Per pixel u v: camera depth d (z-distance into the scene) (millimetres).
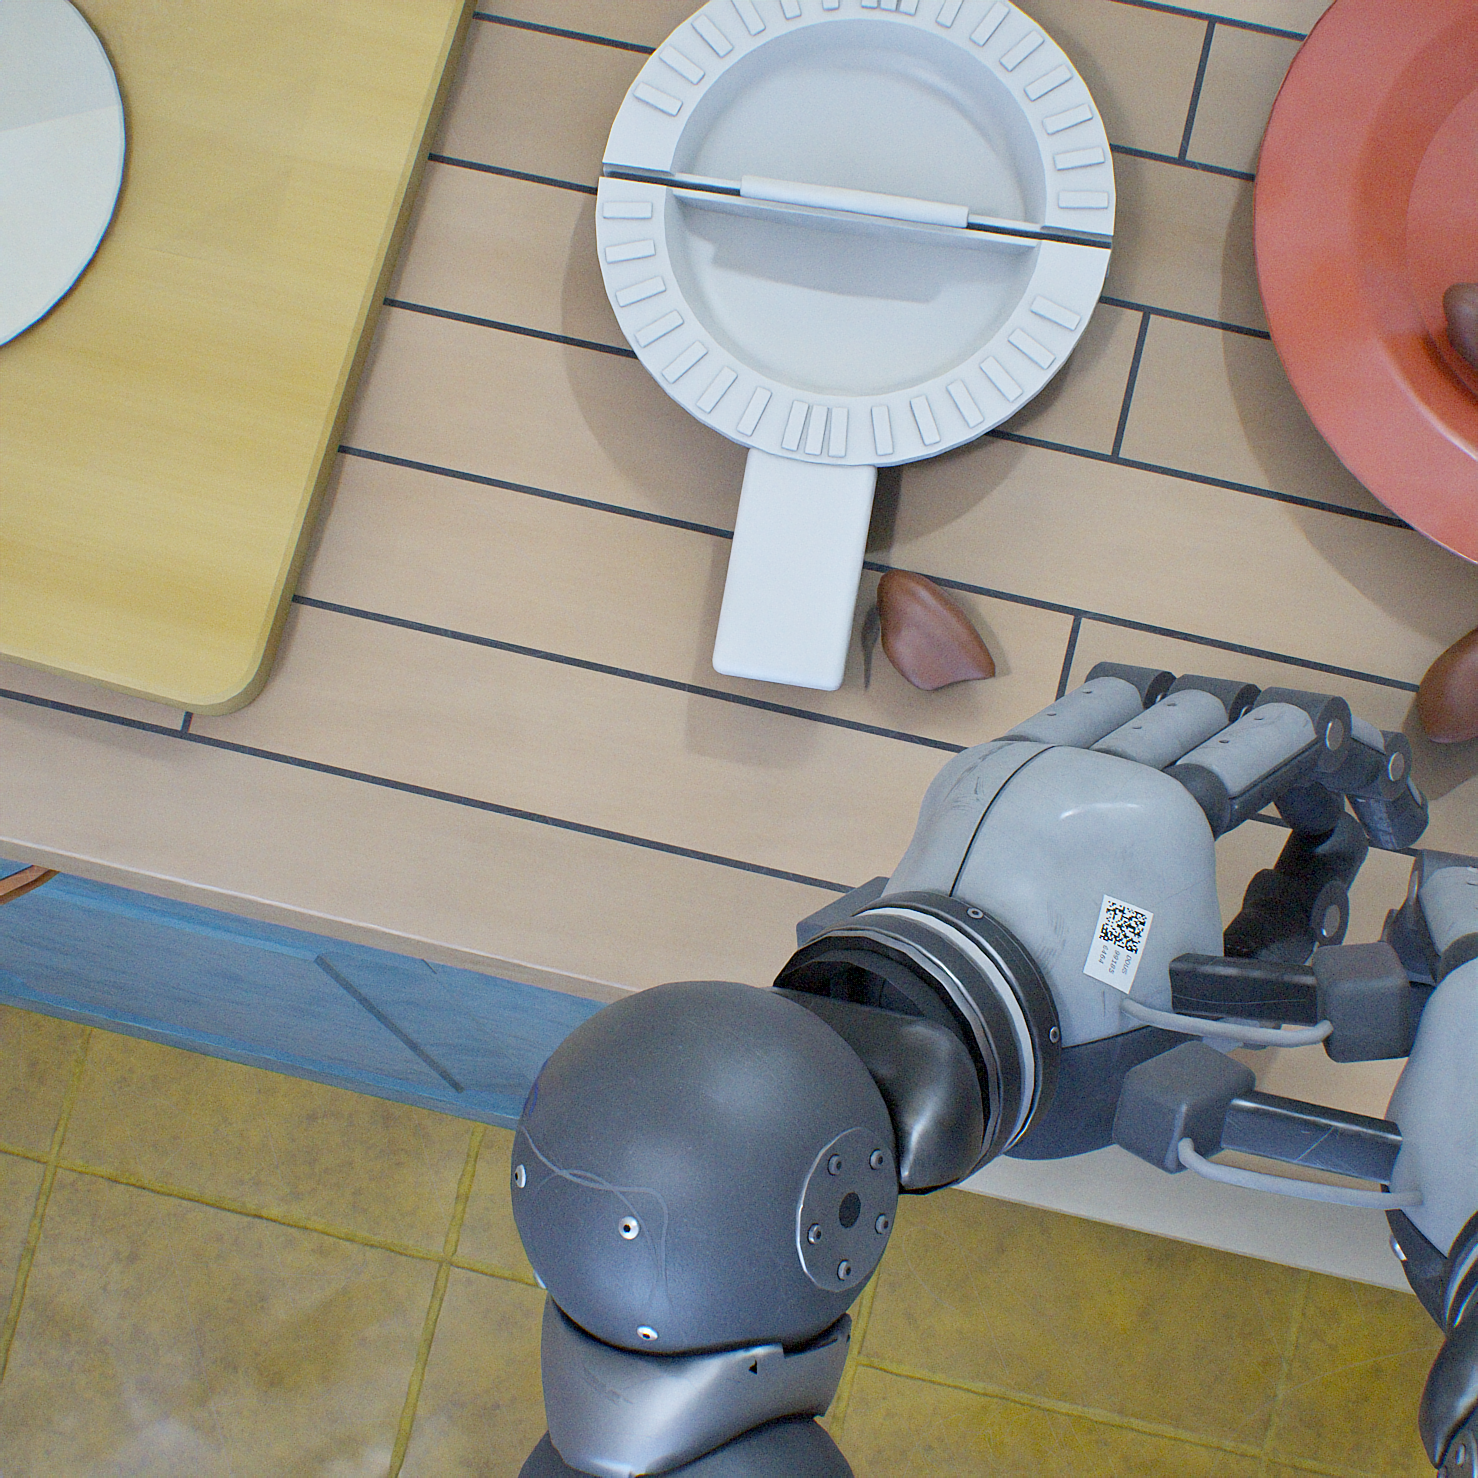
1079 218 1058
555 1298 798
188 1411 1927
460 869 1055
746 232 1077
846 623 1041
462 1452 1915
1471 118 1074
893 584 1048
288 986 1467
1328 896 975
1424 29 1070
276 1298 1936
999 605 1060
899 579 1048
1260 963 854
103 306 1076
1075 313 1053
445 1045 1592
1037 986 845
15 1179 1956
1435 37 1070
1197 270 1076
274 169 1081
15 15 1089
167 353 1072
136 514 1064
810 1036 791
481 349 1084
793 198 1059
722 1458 788
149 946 1451
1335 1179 1750
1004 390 1048
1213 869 878
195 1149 1953
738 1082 774
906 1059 815
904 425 1049
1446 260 1067
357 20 1089
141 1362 1933
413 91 1083
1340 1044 829
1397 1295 1902
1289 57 1087
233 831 1061
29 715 1071
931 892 856
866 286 1073
